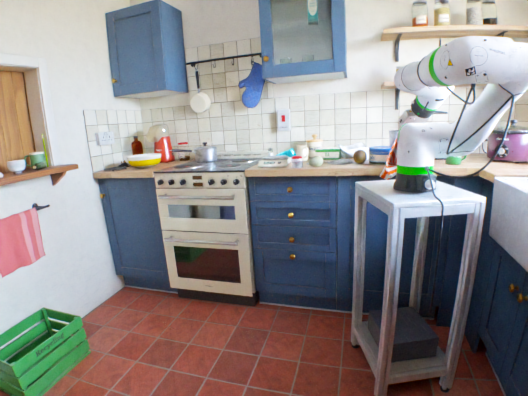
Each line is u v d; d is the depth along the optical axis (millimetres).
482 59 703
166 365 1515
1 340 1366
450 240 1530
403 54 1865
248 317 1886
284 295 1961
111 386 1373
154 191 1955
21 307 1525
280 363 1498
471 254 1054
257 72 2067
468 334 1510
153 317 1930
